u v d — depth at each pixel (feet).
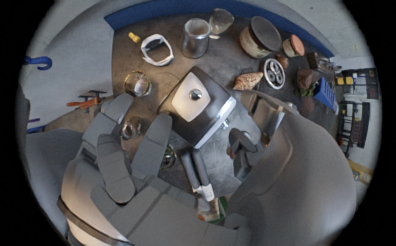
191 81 0.580
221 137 0.838
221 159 0.863
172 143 0.785
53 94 0.833
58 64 0.449
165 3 0.504
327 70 0.913
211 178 0.873
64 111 2.200
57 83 0.704
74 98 1.697
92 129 0.233
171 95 0.578
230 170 0.893
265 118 0.222
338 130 7.361
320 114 1.124
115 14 0.418
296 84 0.931
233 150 0.430
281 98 0.902
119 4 0.362
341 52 0.554
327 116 1.218
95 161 0.211
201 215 3.401
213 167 0.861
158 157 0.315
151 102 0.729
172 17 0.661
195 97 0.577
